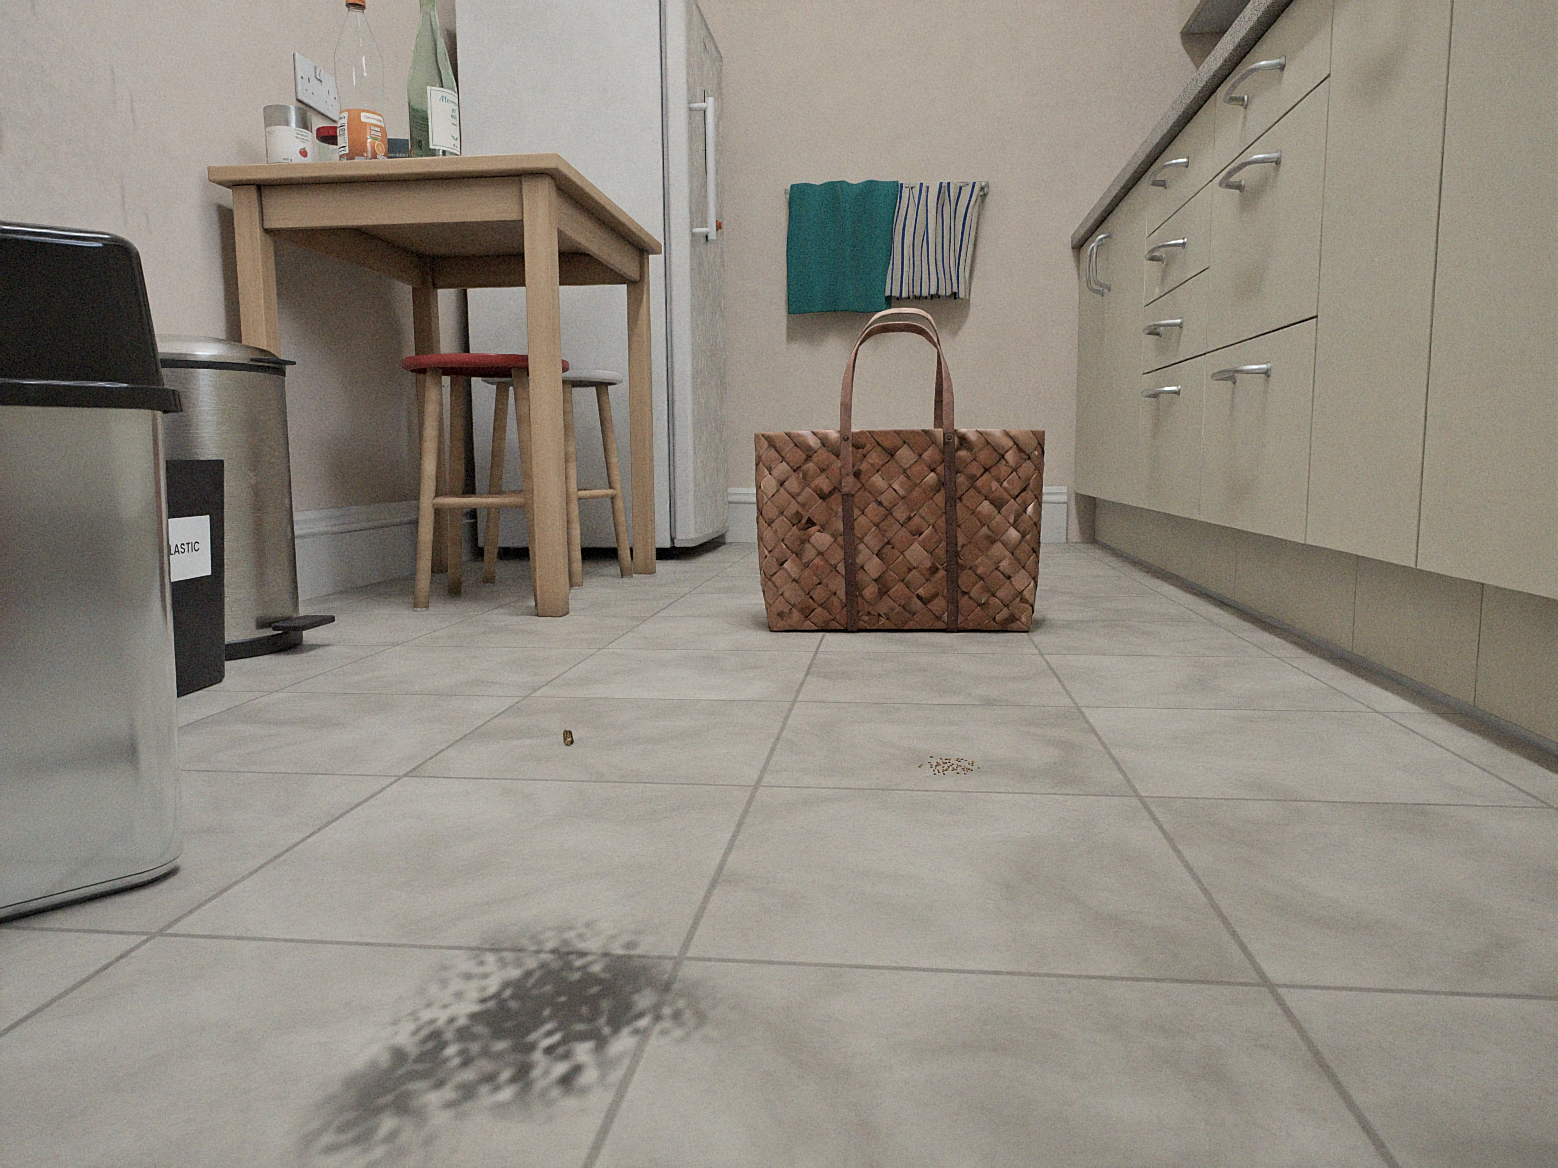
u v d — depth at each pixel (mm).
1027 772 912
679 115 2624
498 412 2237
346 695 1228
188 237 1756
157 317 1685
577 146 2661
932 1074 469
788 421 3326
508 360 1836
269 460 1481
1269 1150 416
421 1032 506
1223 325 1729
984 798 844
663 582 2304
